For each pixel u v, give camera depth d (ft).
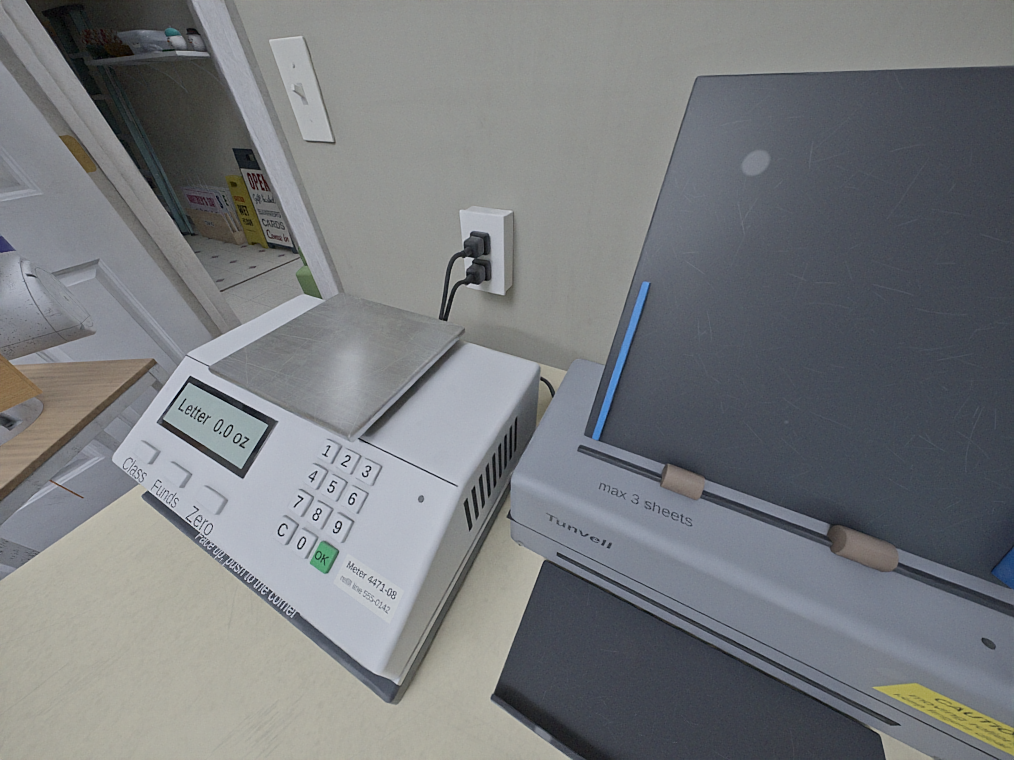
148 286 3.712
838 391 0.640
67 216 3.077
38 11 9.638
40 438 2.141
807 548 0.657
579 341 1.749
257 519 0.819
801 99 0.578
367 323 1.106
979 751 0.604
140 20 8.155
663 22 0.931
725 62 0.924
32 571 1.057
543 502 0.783
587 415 0.931
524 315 1.810
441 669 0.856
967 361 0.561
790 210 0.614
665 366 0.759
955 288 0.549
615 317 1.567
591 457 0.827
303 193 1.974
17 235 2.872
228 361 0.969
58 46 10.205
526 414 1.054
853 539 0.623
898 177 0.550
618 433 0.838
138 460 0.991
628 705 0.771
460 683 0.835
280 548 0.776
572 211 1.358
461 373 1.003
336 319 1.129
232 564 0.954
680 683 0.797
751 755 0.710
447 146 1.428
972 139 0.510
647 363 0.774
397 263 2.010
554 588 0.952
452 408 0.896
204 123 9.369
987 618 0.567
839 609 0.582
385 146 1.562
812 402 0.660
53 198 2.979
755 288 0.660
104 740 0.776
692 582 0.698
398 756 0.747
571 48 1.052
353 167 1.720
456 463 0.766
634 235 1.307
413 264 1.954
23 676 0.866
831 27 0.812
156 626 0.940
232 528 0.827
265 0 1.397
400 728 0.779
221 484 0.885
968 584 0.605
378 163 1.637
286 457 0.866
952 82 0.506
